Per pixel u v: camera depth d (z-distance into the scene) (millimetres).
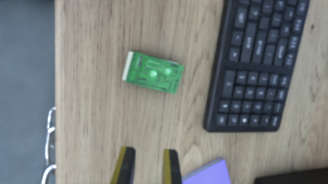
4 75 949
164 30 352
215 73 383
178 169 149
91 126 350
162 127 389
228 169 456
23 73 969
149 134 384
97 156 365
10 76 956
